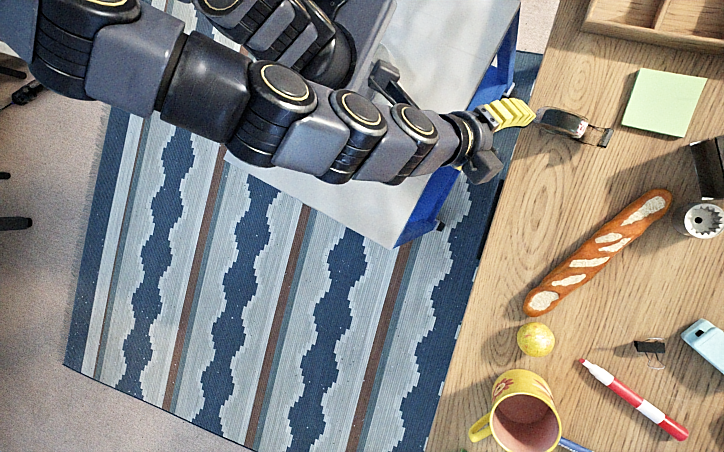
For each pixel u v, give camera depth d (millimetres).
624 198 670
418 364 1529
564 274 675
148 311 1828
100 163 1859
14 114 1983
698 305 651
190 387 1790
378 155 333
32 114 1954
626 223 650
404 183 837
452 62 803
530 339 672
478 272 734
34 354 2020
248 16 473
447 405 759
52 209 1949
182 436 1818
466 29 794
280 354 1672
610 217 677
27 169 1977
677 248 655
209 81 268
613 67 666
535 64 1381
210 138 295
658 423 659
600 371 679
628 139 665
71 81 261
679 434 650
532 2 1379
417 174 389
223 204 1708
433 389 1519
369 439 1592
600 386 692
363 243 1561
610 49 665
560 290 677
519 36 1394
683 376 661
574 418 705
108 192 1854
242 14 465
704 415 657
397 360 1549
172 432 1831
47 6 237
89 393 1942
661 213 637
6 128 2000
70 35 244
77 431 1972
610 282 681
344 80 668
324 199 883
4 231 2034
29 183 1978
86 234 1898
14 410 2070
